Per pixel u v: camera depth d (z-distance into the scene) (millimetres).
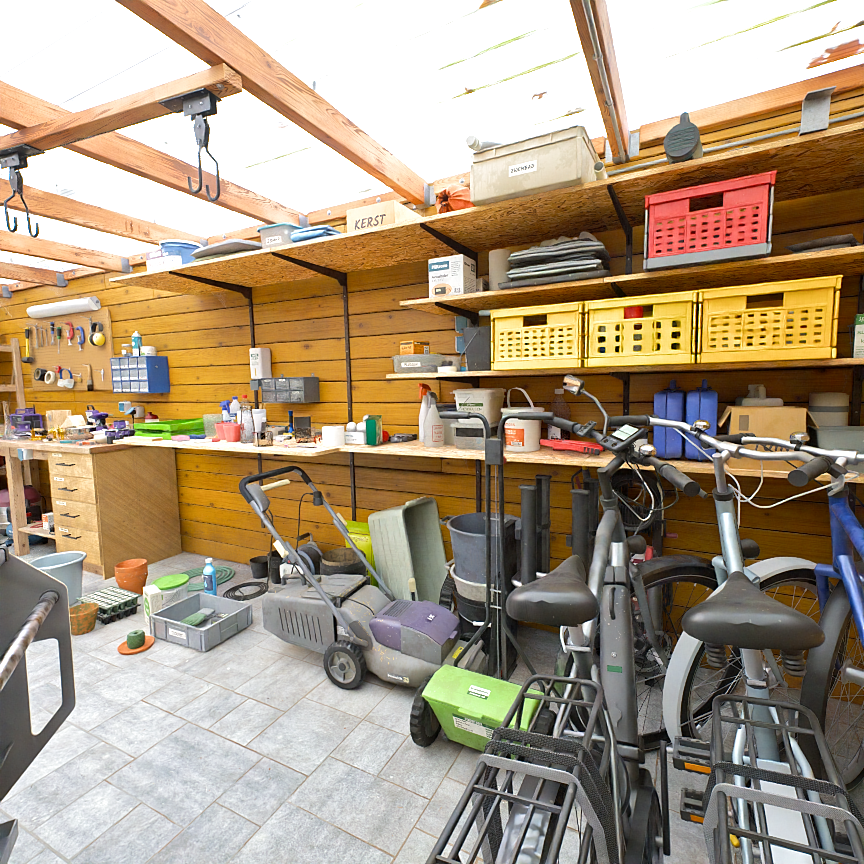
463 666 1996
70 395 4409
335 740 1801
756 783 657
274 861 1367
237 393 3419
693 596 2176
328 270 2758
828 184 1746
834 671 1688
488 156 1794
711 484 2102
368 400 2902
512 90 1866
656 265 1658
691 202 1867
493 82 1764
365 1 1384
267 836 1440
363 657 2066
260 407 3229
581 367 1821
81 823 1510
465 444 2340
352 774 1647
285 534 3326
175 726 1905
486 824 599
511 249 2414
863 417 1854
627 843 1021
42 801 1596
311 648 2202
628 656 1222
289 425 3120
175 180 2238
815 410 1798
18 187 1861
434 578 2762
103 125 1657
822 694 1334
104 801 1583
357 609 2161
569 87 1812
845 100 1804
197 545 3775
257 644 2470
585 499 1834
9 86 1709
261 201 2681
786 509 1989
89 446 3307
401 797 1554
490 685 1666
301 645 2226
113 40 1556
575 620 793
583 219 2020
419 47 1633
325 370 3034
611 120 1810
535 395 2424
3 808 1579
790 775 645
